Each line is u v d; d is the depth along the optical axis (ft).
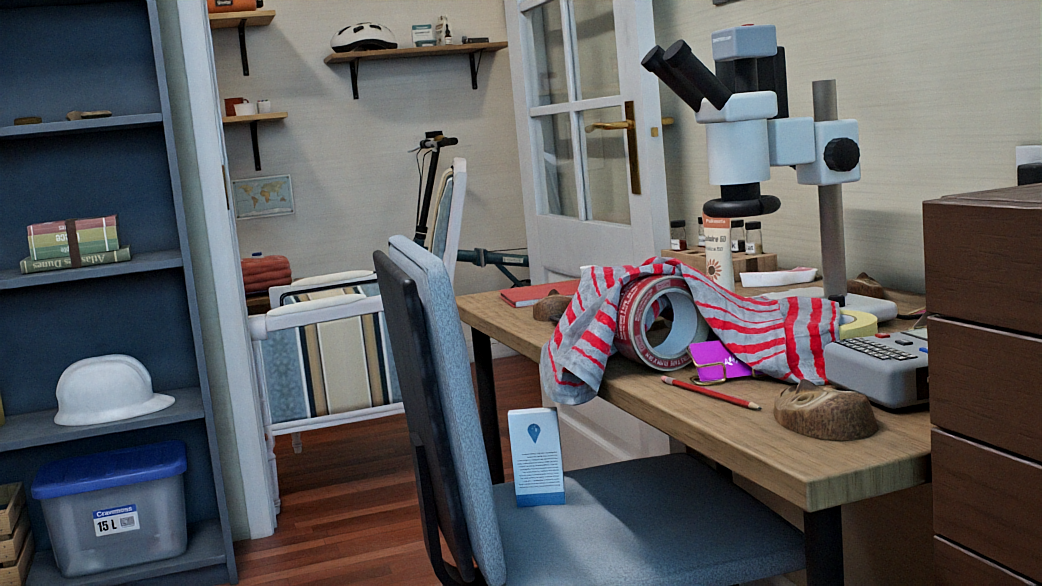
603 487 5.375
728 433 3.202
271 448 9.758
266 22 13.909
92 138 8.492
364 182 14.861
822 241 4.664
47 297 8.509
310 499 10.193
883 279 5.430
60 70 8.356
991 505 2.538
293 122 14.446
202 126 8.746
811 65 5.774
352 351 9.808
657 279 3.990
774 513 4.951
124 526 8.114
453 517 4.242
